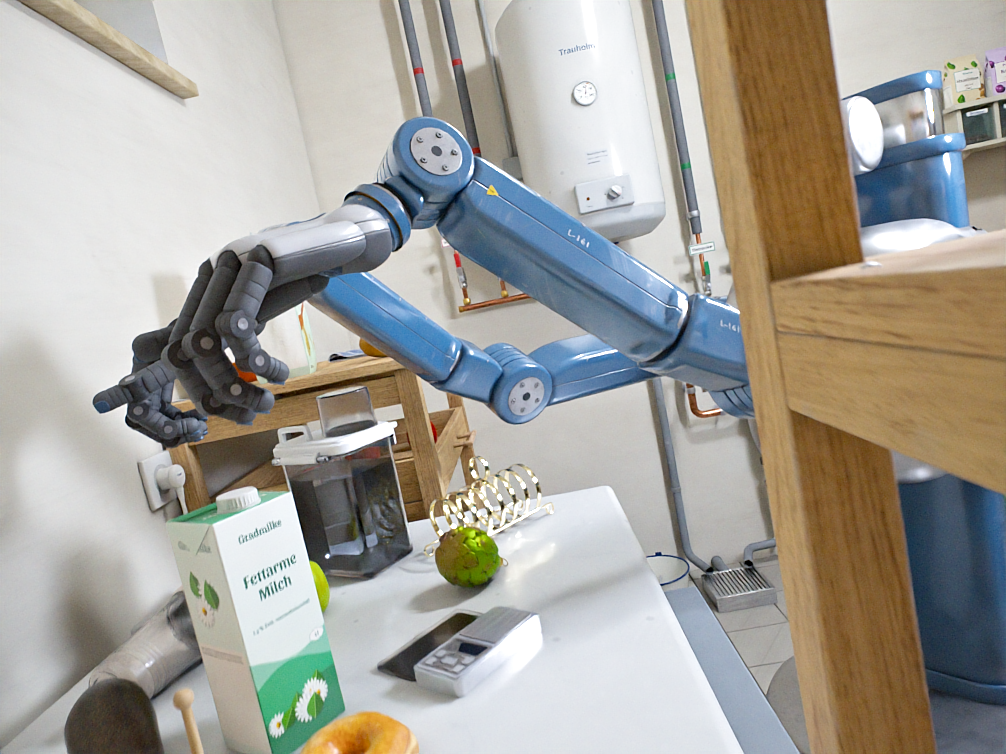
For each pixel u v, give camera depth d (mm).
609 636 592
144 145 1301
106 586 948
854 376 229
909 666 310
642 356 685
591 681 530
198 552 502
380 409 2571
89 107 1144
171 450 1155
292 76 2436
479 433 2569
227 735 536
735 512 2571
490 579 770
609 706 494
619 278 650
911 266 205
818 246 289
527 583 739
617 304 643
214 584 498
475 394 1057
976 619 1203
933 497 1207
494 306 2509
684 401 2527
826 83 281
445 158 598
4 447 820
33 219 952
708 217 2444
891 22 2344
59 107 1063
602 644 582
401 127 590
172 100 1459
